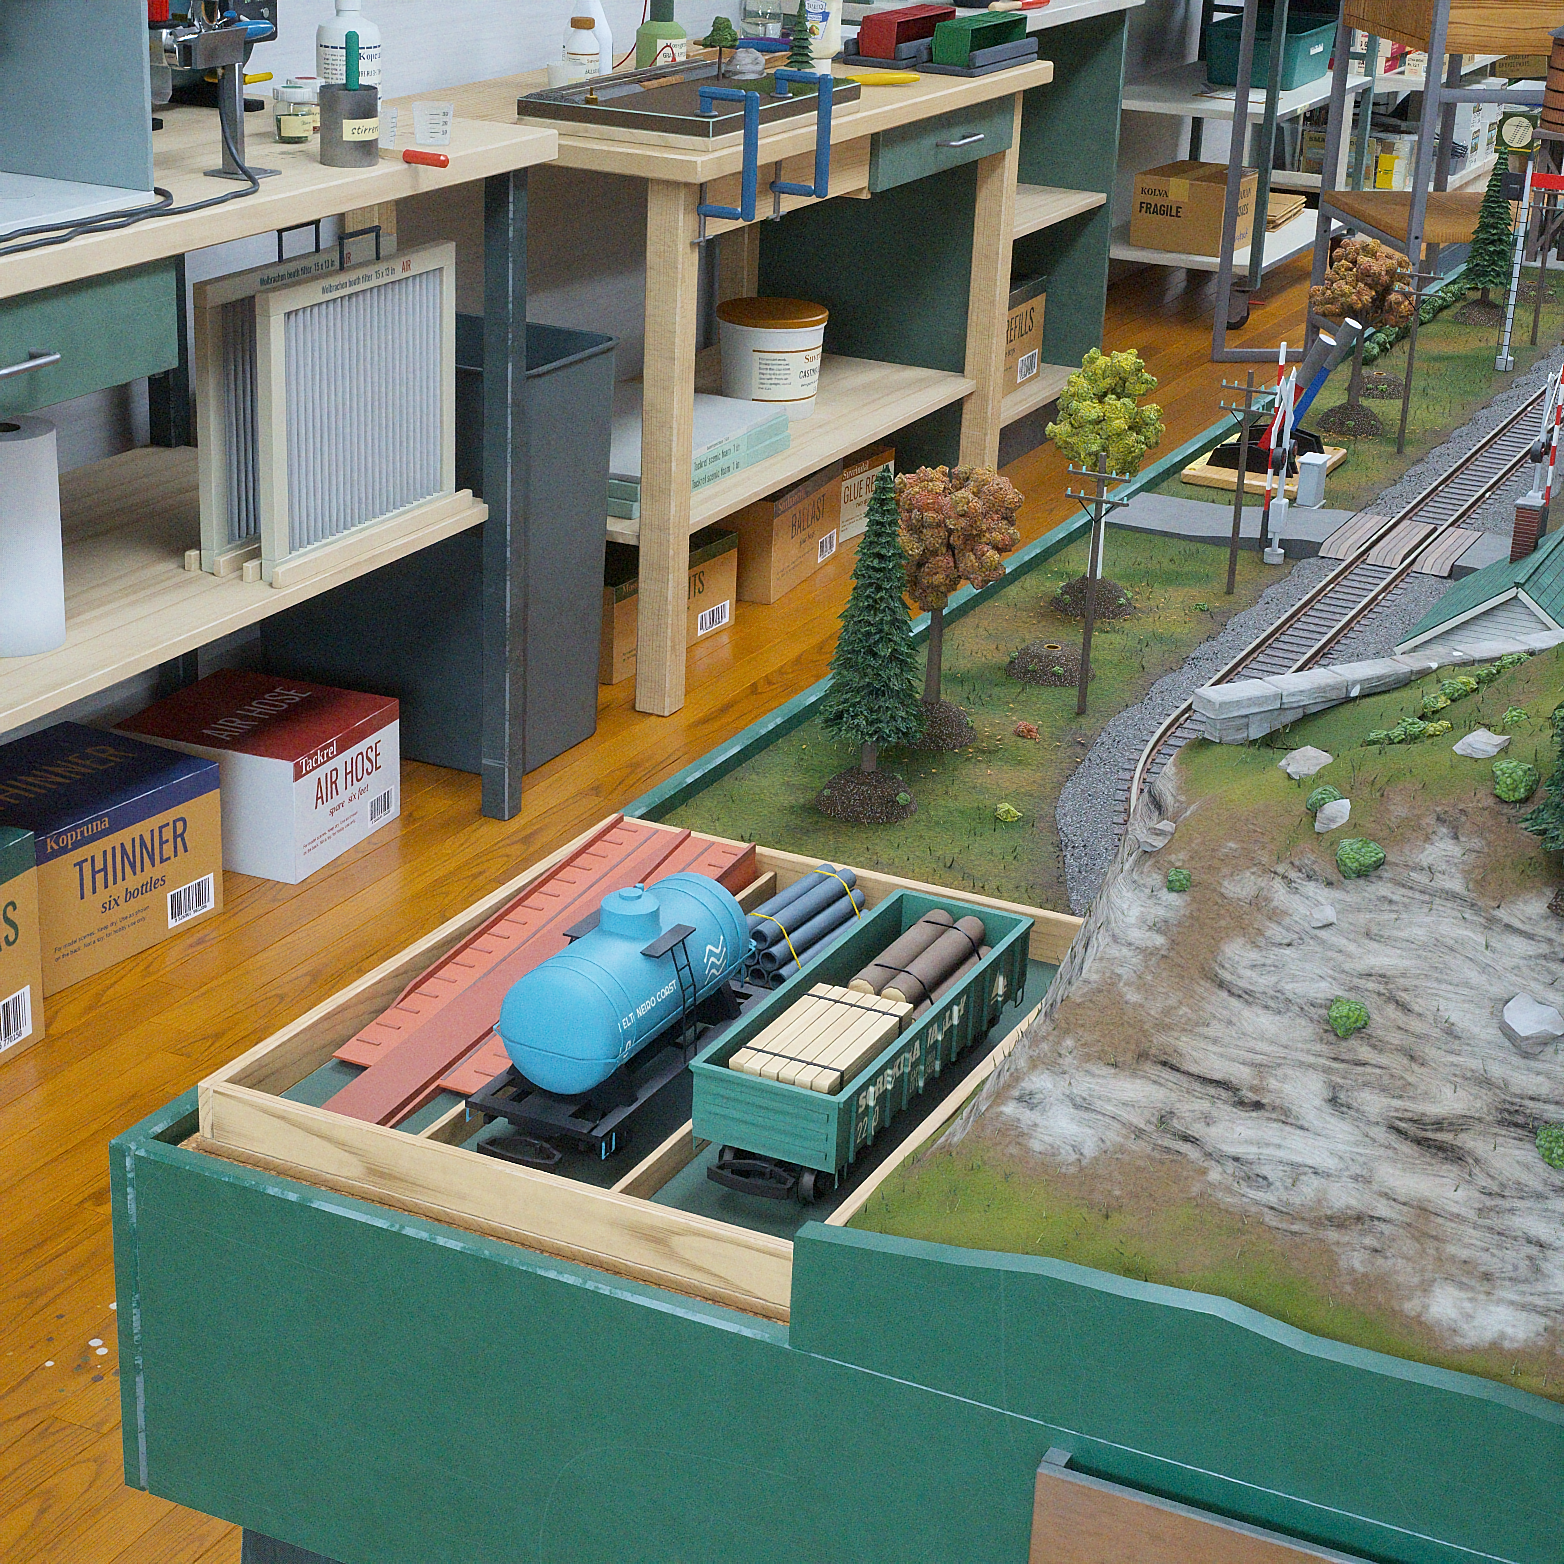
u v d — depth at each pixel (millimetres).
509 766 3759
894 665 1518
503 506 3633
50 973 3239
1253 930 1027
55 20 2921
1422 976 990
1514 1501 928
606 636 4277
